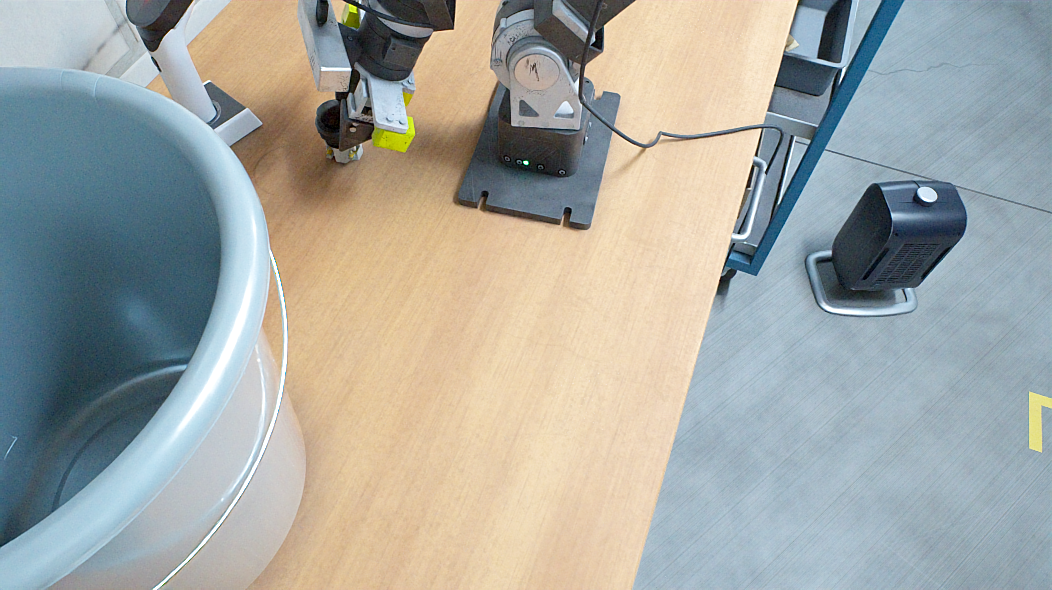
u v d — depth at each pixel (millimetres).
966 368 1593
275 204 668
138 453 260
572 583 496
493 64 592
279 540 482
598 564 503
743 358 1590
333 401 564
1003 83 2110
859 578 1345
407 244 648
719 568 1347
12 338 478
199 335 539
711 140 730
